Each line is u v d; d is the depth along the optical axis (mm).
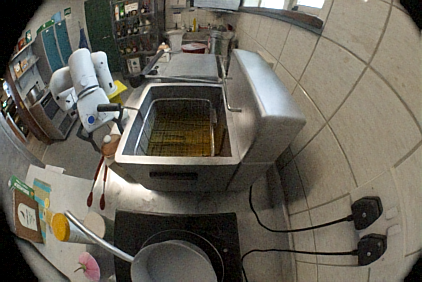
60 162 1043
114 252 148
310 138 290
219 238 276
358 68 134
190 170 254
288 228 305
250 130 195
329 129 230
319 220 229
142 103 314
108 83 660
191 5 682
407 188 52
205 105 427
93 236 143
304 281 196
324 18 163
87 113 239
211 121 312
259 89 185
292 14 230
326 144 239
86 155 1225
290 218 339
